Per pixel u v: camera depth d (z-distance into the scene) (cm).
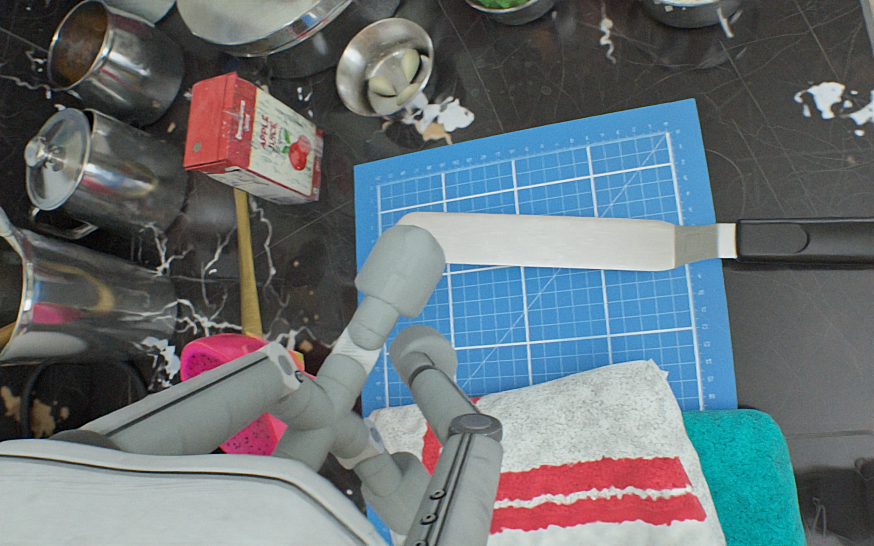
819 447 29.0
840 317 29.5
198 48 52.7
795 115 31.8
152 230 49.4
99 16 49.6
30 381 45.7
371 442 18.2
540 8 37.4
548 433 29.1
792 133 31.7
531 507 28.7
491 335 37.3
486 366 37.1
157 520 5.4
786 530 25.6
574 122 37.0
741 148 32.8
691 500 25.1
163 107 52.0
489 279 37.8
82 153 41.5
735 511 26.8
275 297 44.7
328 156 44.6
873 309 28.9
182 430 9.5
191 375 39.2
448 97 41.1
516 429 30.0
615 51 36.7
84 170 41.2
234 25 41.2
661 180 34.3
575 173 36.5
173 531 5.3
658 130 34.8
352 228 42.8
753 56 33.1
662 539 25.3
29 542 5.1
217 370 12.1
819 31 31.7
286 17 39.2
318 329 42.8
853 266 29.6
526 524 28.6
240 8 41.2
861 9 30.9
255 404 12.6
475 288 38.1
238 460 6.5
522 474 29.2
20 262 42.4
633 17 36.5
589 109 36.9
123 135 44.2
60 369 49.5
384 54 43.1
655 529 25.5
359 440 17.8
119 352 44.3
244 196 47.1
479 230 34.7
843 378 29.0
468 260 34.5
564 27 38.4
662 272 33.6
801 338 30.2
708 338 32.1
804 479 29.1
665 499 25.1
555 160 37.2
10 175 46.9
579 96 37.3
